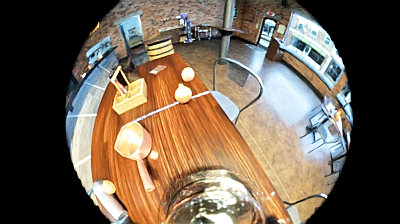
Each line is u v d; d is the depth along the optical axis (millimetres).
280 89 2089
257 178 280
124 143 294
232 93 1825
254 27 3850
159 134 364
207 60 2623
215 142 360
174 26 3181
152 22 2597
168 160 310
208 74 2162
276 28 2780
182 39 3864
